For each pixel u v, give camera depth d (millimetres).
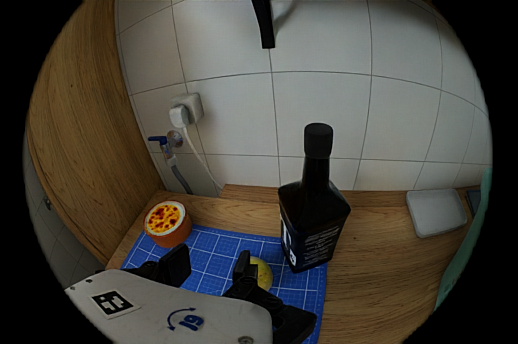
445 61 213
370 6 225
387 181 436
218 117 444
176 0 288
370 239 344
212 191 603
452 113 272
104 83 362
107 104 387
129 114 473
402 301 197
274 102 394
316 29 288
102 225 369
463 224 238
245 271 119
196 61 373
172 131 491
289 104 389
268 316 62
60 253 423
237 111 425
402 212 377
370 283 262
